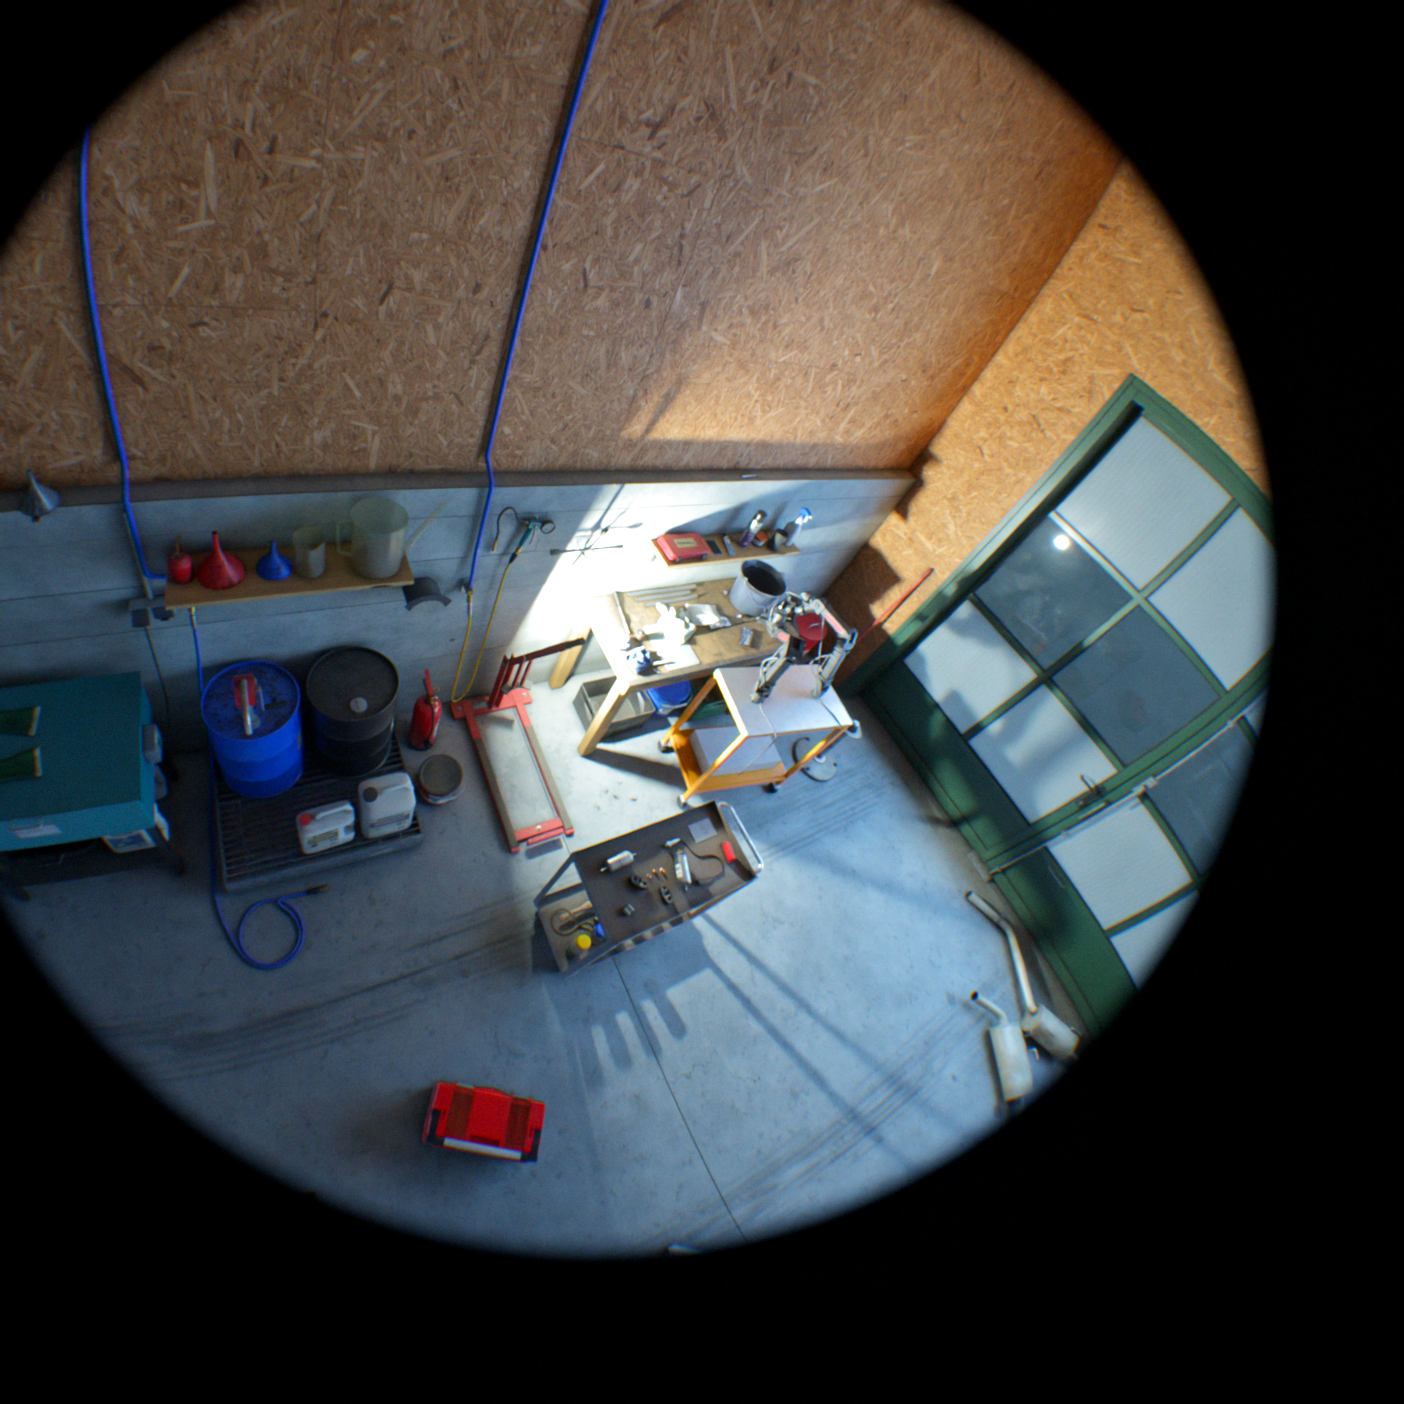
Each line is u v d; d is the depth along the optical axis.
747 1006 2.807
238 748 2.317
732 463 3.080
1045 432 3.134
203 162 1.282
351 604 2.552
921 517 3.881
